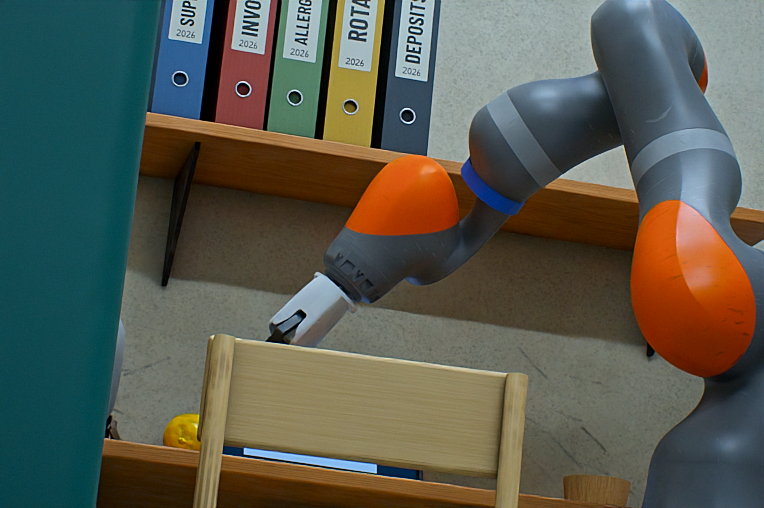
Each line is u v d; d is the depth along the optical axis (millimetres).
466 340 3545
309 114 3317
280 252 3519
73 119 178
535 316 3582
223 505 3064
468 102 3659
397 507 2919
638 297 2659
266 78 3319
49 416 171
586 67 3722
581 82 2993
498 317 3568
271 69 3351
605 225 3515
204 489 2555
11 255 174
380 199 2978
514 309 3577
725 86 3769
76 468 171
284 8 3355
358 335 3509
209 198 3518
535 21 3725
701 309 2602
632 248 3629
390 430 2634
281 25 3346
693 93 2832
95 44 180
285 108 3312
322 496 2890
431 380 2660
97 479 173
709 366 2642
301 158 3331
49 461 170
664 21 2872
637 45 2848
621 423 3563
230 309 3476
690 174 2752
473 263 3584
